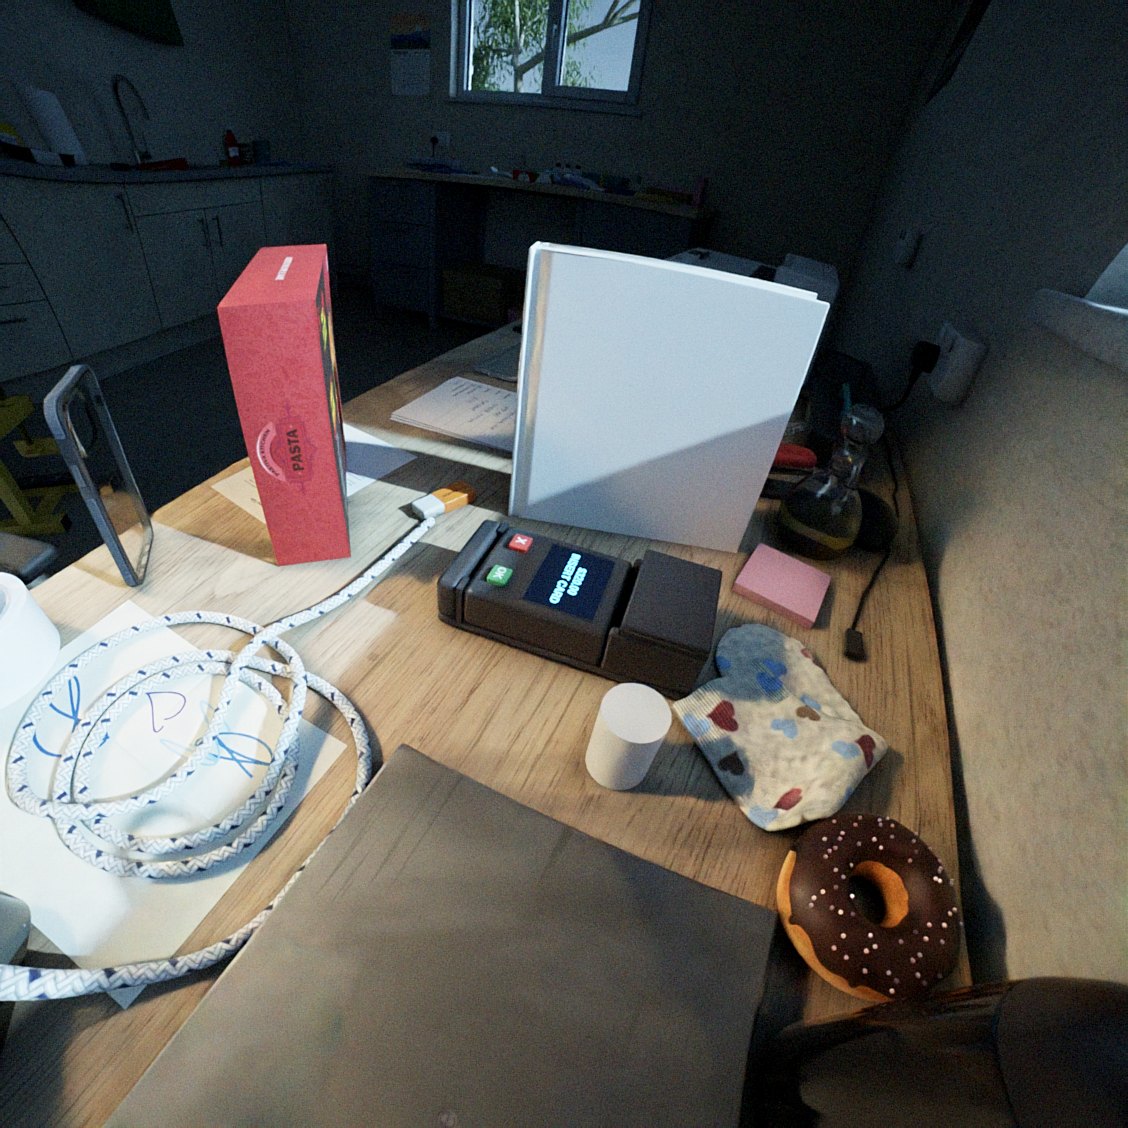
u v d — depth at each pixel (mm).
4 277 1769
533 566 391
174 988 199
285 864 252
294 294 312
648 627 336
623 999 205
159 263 2285
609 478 473
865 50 1921
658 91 2333
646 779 320
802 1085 165
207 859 238
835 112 2088
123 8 2096
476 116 2743
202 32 2448
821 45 1968
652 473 464
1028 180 565
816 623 445
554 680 372
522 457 473
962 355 573
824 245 2455
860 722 359
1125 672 239
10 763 254
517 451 469
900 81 1930
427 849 251
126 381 2289
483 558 405
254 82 2762
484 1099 171
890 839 256
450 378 749
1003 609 380
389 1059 177
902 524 593
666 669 347
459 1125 164
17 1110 174
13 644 283
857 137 2109
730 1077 183
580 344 399
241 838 250
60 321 1980
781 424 420
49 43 2043
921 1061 124
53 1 2034
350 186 3308
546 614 357
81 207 1897
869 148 2114
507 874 246
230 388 2294
